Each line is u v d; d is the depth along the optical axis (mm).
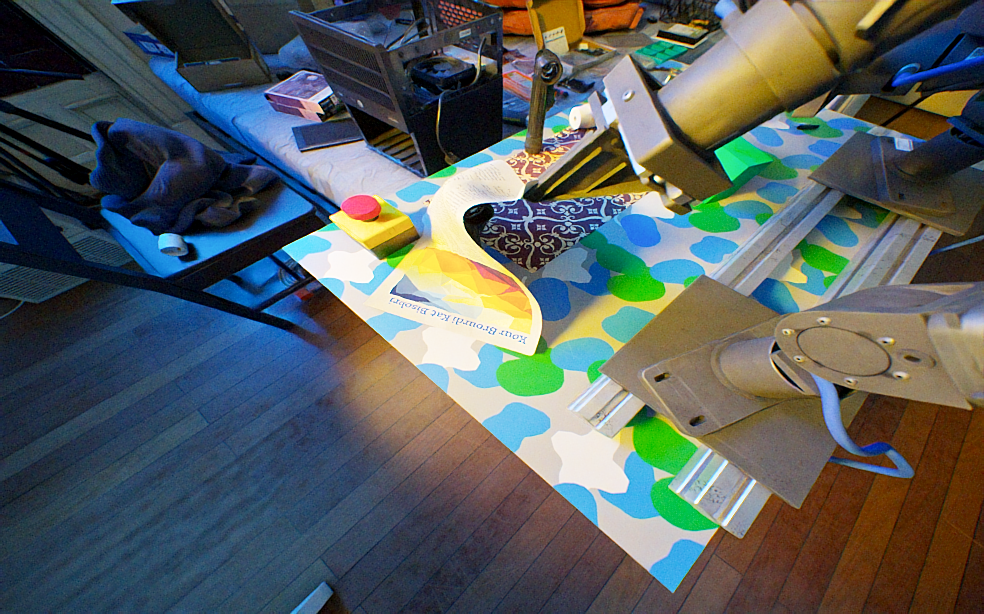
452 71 546
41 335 1036
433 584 727
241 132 880
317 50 496
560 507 805
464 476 839
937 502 818
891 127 1699
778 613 707
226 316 1078
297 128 765
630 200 427
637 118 151
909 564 753
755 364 215
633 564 748
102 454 859
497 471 846
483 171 248
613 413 249
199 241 699
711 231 400
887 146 409
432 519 790
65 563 741
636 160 147
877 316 138
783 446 233
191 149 658
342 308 1098
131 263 1190
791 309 342
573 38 986
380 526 782
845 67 125
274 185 795
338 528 779
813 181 428
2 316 1065
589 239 391
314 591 691
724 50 131
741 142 373
